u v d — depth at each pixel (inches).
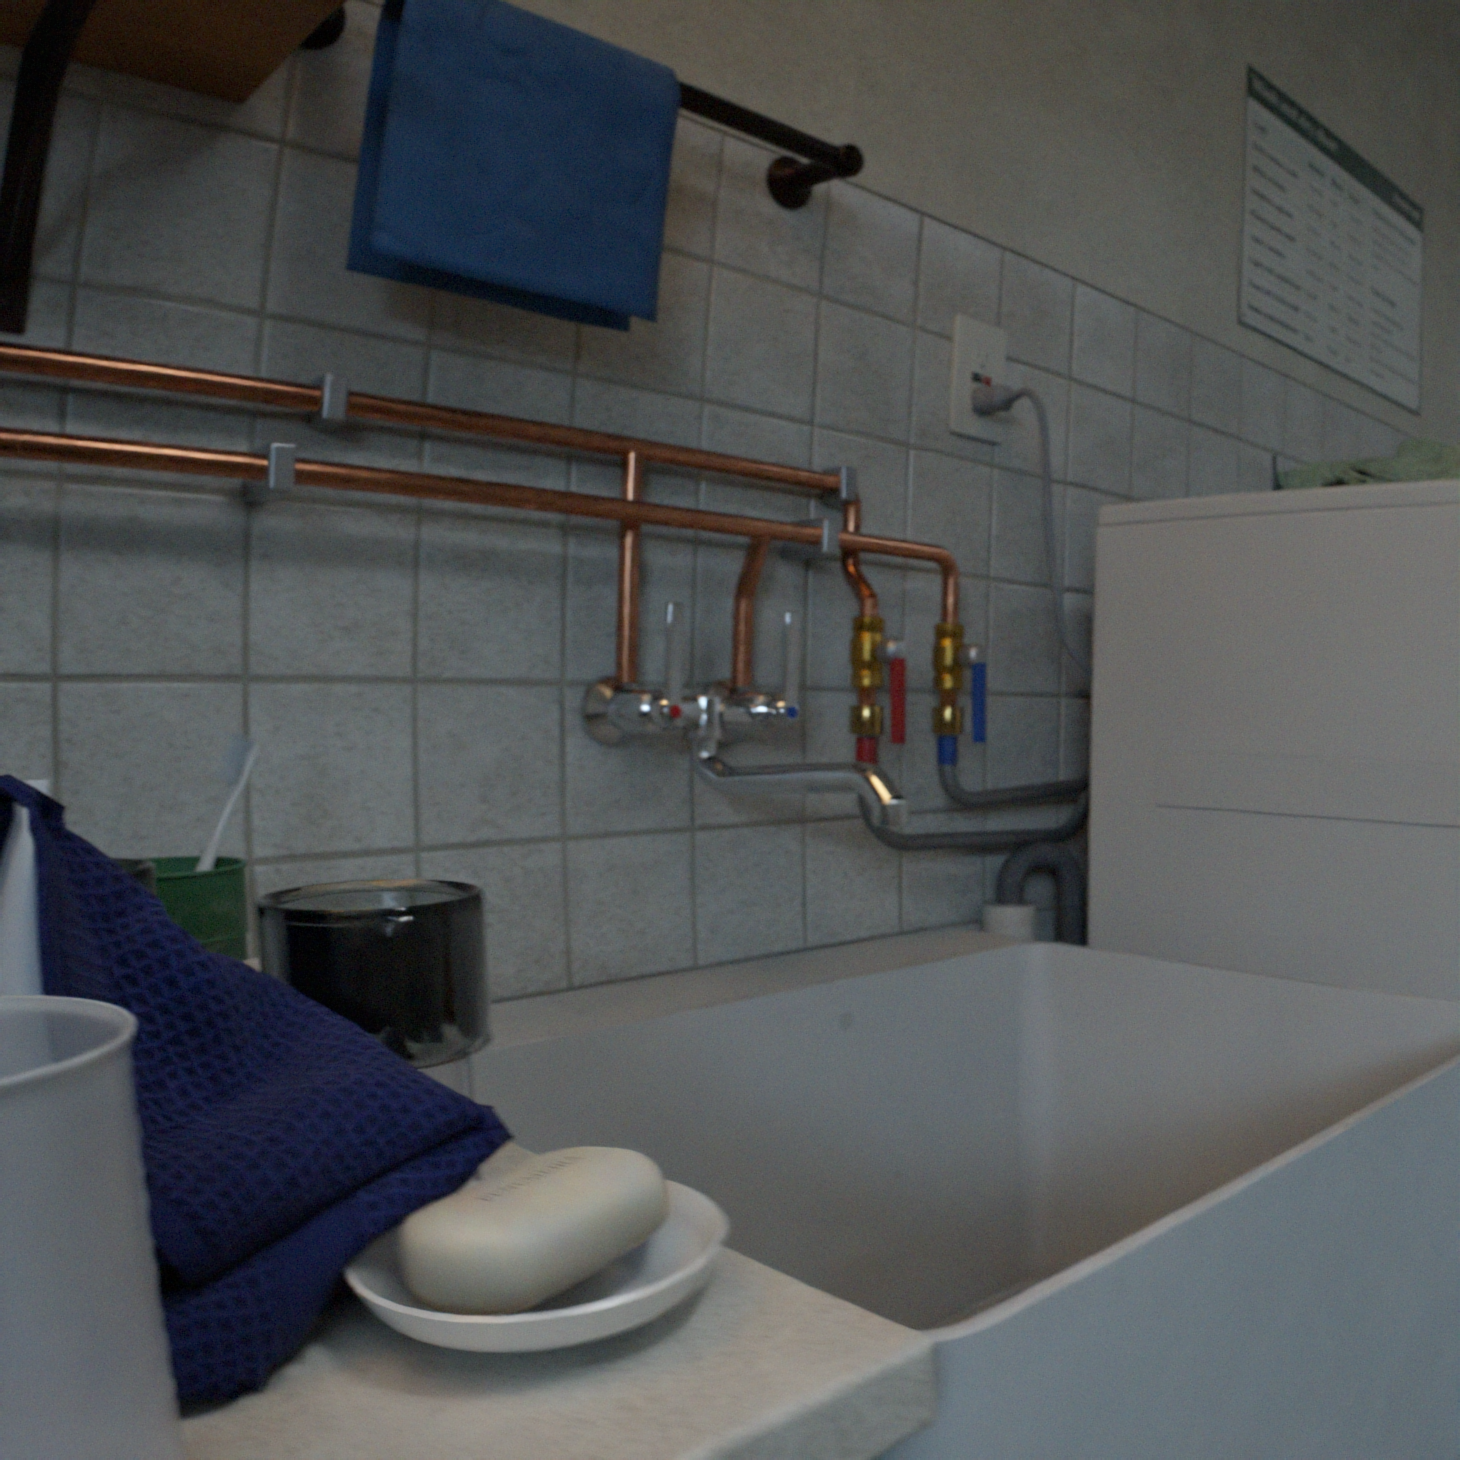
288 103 24.25
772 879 39.71
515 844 31.94
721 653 37.41
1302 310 66.02
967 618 46.66
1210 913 44.80
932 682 45.36
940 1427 15.75
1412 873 40.75
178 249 22.70
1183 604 44.66
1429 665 40.04
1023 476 48.67
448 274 26.85
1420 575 40.01
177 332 23.01
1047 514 45.03
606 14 31.10
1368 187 71.72
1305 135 65.07
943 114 42.95
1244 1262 21.93
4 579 20.49
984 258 45.64
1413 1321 29.73
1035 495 49.35
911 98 41.54
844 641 41.65
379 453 27.66
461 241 25.68
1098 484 52.70
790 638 35.71
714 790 37.56
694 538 36.25
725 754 37.83
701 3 33.71
